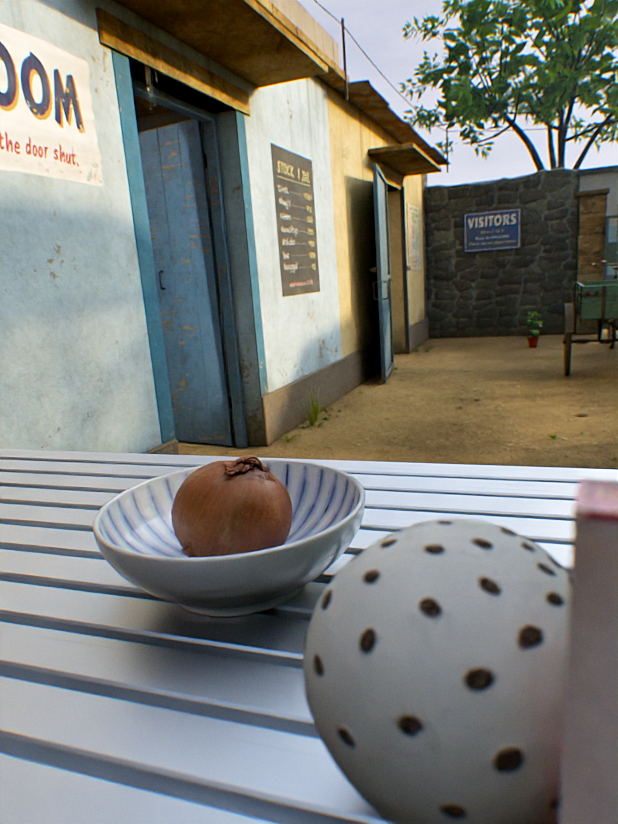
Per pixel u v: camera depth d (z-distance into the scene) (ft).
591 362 20.729
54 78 7.276
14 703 0.927
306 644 0.665
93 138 7.917
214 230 12.086
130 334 8.696
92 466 2.173
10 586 1.307
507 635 0.530
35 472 2.176
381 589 0.592
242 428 12.932
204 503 1.126
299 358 14.730
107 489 1.914
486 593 0.556
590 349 23.641
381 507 1.616
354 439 13.173
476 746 0.501
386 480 1.802
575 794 0.365
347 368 18.160
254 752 0.796
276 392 13.360
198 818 0.703
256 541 1.133
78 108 7.656
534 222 27.993
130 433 8.732
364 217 19.808
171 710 0.887
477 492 1.661
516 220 28.175
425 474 1.839
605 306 16.315
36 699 0.933
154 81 9.616
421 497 1.647
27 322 6.959
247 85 11.955
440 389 17.994
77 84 7.633
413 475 1.850
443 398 16.673
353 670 0.565
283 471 1.458
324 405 16.297
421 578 0.580
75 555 1.472
